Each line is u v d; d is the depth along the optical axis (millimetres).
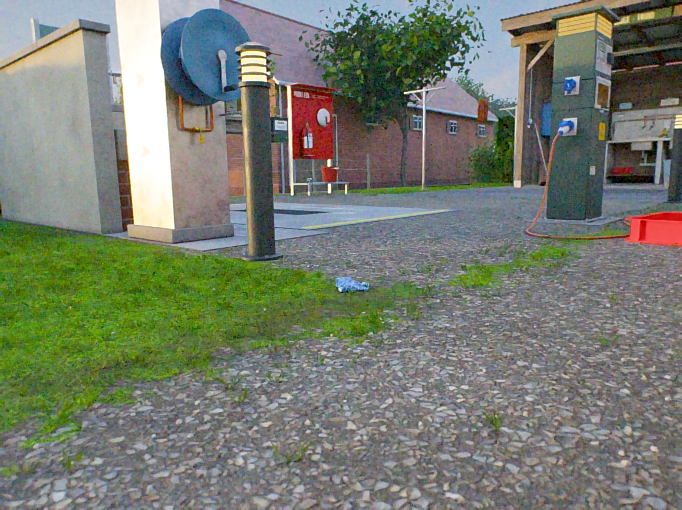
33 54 3318
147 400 773
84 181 3041
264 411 730
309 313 1236
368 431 669
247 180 1983
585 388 787
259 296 1417
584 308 1235
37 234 3060
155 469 591
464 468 582
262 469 587
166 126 2451
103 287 1569
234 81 2438
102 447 641
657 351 939
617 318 1148
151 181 2619
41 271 1858
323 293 1438
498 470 577
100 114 2909
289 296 1411
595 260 1872
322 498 533
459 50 19536
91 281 1663
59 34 2948
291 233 2847
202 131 2539
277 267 1841
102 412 729
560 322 1126
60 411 742
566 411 714
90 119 2873
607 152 10626
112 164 2987
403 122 22081
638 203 4757
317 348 988
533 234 2588
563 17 3043
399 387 803
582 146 3080
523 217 3589
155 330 1123
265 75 1916
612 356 918
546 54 9791
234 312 1257
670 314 1172
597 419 682
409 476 568
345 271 1752
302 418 707
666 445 622
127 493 547
